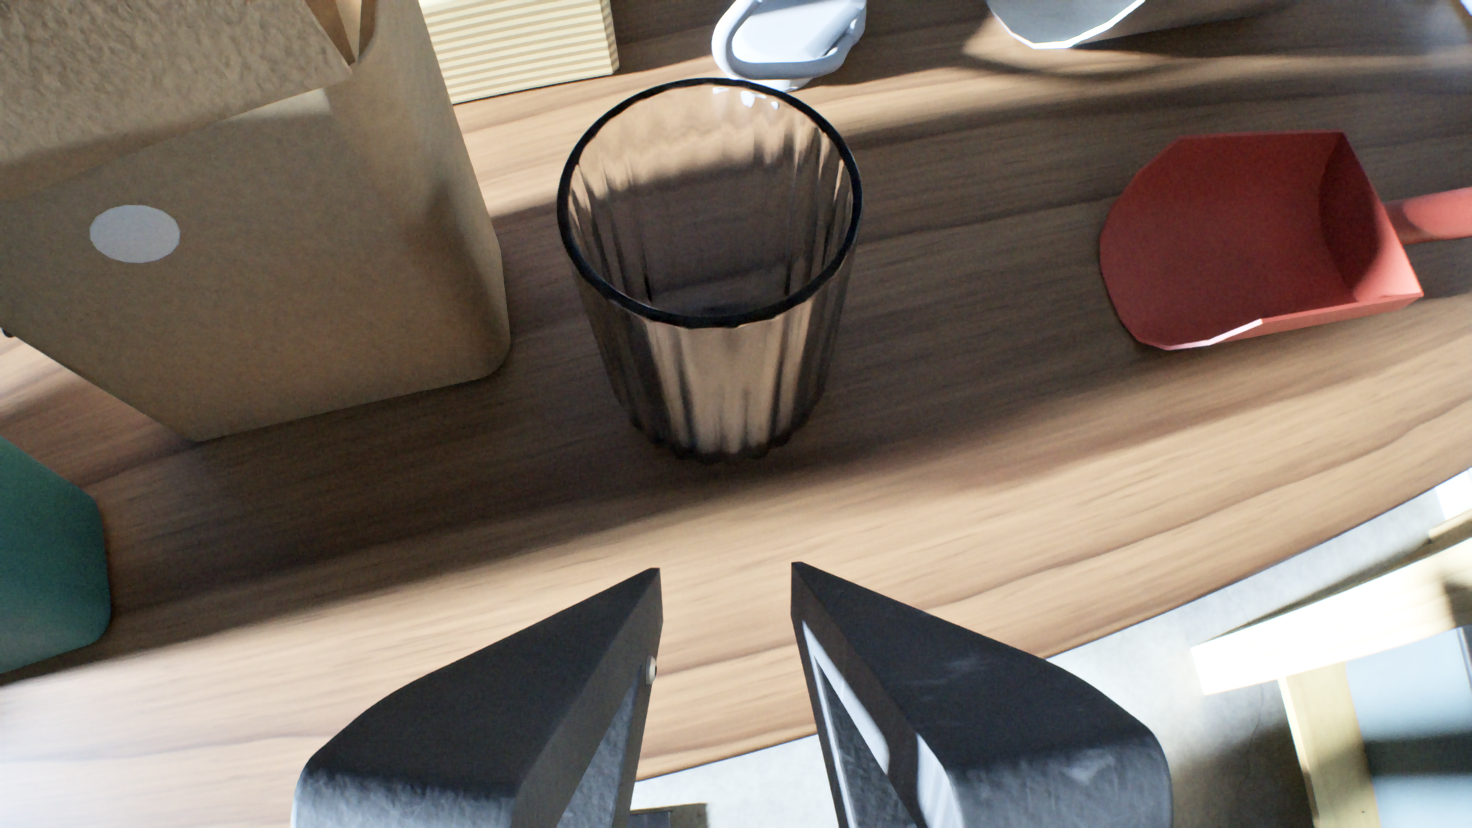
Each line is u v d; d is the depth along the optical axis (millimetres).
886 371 287
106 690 267
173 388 248
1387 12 339
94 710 264
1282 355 280
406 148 182
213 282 202
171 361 233
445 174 212
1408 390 272
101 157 149
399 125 175
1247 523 262
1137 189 284
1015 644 256
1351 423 270
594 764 115
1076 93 322
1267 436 271
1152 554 262
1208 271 291
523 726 82
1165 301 288
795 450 281
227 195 173
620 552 273
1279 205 291
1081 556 263
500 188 320
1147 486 269
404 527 280
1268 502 264
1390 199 300
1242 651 959
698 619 265
